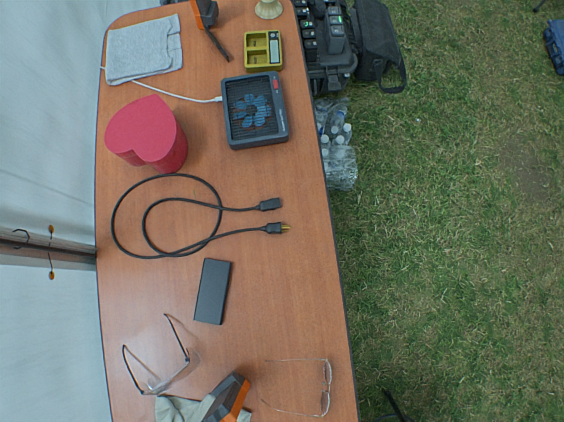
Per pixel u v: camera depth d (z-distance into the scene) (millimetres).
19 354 513
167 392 727
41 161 652
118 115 747
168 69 883
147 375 734
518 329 1447
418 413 1380
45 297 613
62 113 740
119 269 784
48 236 651
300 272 782
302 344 750
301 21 1271
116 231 802
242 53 898
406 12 1796
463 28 1781
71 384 637
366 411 1386
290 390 729
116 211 812
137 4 1292
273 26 917
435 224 1551
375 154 1619
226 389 652
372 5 1486
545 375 1398
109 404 721
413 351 1437
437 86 1697
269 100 857
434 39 1760
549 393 1372
